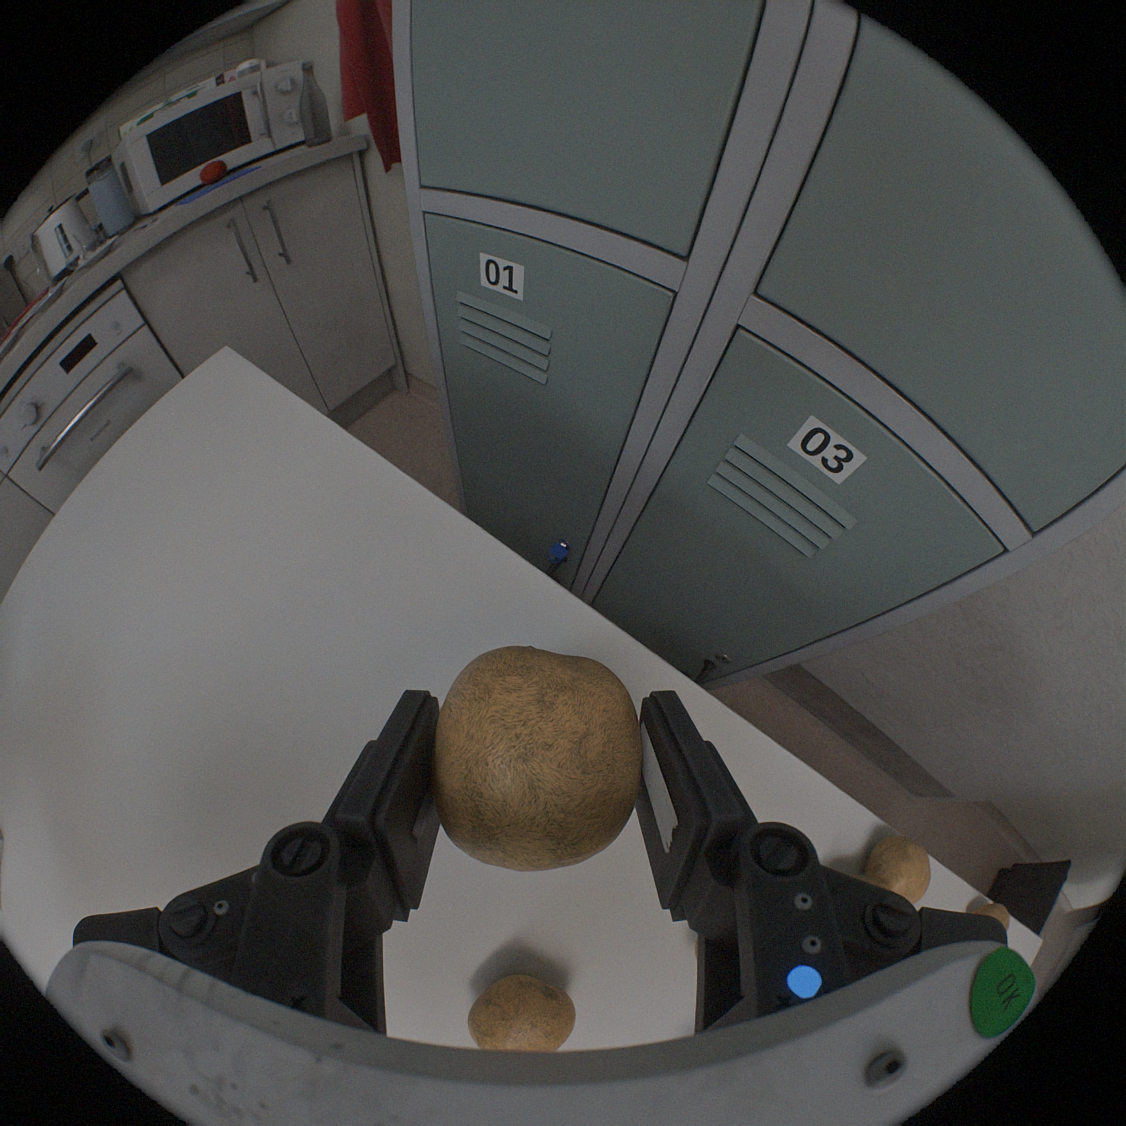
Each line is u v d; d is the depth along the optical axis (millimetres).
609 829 67
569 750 66
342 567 222
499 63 109
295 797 170
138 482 237
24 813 110
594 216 181
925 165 57
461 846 65
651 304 211
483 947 149
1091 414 61
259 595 211
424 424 1294
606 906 161
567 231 198
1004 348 89
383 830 50
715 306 187
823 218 112
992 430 119
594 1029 130
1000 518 141
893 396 154
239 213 479
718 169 126
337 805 58
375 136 452
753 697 1005
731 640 451
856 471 202
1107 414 51
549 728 67
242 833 157
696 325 205
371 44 253
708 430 261
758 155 105
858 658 684
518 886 164
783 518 269
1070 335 51
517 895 162
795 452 225
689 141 116
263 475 245
